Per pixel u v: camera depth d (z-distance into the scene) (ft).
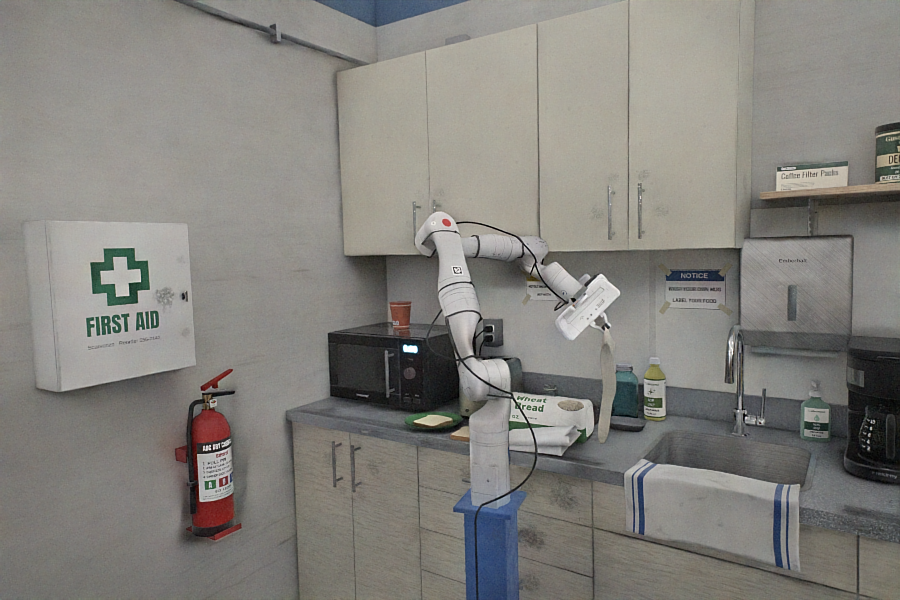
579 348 7.747
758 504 4.776
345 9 8.591
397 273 9.271
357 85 8.206
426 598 6.863
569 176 6.663
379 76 7.990
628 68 6.241
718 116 5.808
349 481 7.385
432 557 6.770
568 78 6.584
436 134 7.573
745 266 6.236
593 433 6.518
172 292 6.023
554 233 6.812
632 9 6.165
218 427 6.487
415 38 8.760
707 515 5.017
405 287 9.208
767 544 4.769
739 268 6.281
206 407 6.538
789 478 6.000
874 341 5.443
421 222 7.806
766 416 6.576
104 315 5.497
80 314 5.332
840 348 5.940
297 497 7.924
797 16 6.210
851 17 5.974
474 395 4.518
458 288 4.870
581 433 6.133
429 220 5.169
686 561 5.245
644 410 7.007
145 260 5.793
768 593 4.915
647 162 6.197
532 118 6.849
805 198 6.085
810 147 6.230
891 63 5.835
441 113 7.508
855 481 5.120
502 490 4.619
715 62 5.788
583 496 5.716
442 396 7.715
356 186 8.361
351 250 8.506
